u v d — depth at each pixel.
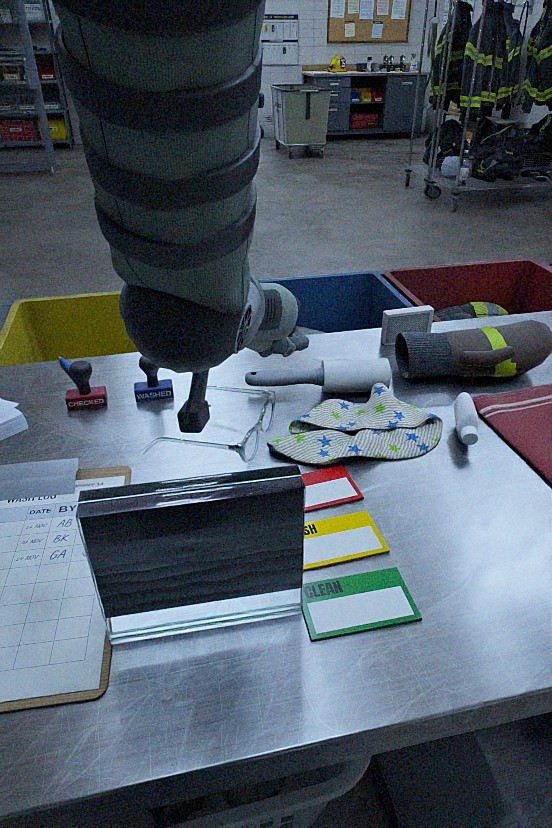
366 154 7.847
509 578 0.591
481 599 0.569
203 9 0.184
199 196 0.245
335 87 8.405
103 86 0.205
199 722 0.468
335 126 8.694
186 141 0.222
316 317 1.673
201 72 0.203
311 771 1.086
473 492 0.702
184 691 0.490
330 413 0.827
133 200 0.242
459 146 5.653
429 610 0.558
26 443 0.789
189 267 0.275
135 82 0.201
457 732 0.499
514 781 1.075
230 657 0.517
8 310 1.451
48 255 4.280
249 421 0.832
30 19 7.448
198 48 0.195
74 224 4.981
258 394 0.895
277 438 0.797
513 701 0.491
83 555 0.612
